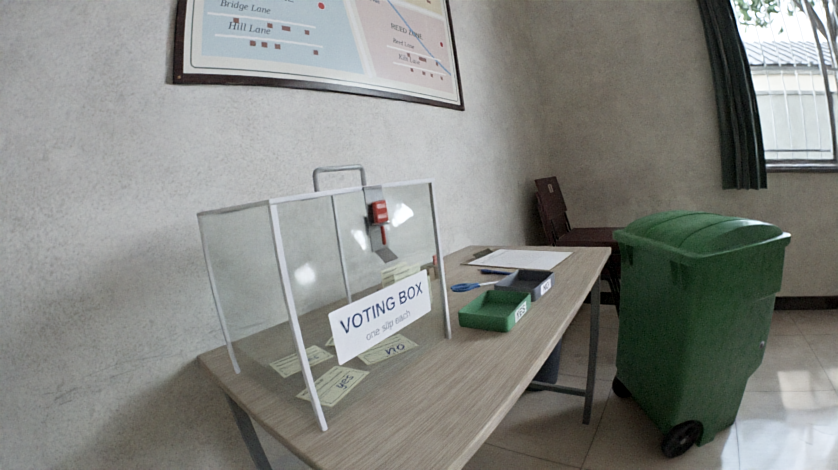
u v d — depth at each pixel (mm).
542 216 1885
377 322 462
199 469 566
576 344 1863
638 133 1990
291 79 785
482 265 1084
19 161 317
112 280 479
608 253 1039
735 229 747
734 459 717
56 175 384
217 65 632
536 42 2273
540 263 1014
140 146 522
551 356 1451
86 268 437
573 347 1837
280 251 345
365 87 996
